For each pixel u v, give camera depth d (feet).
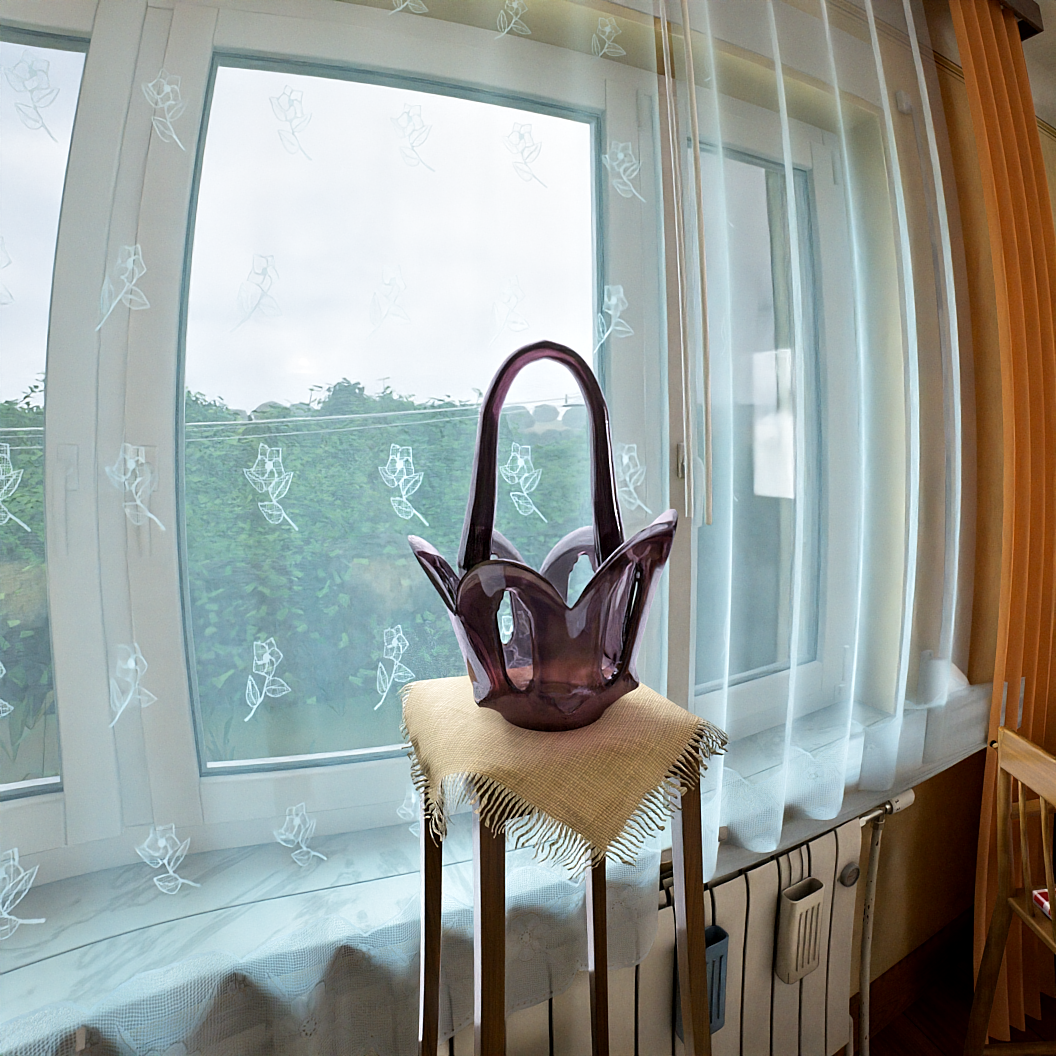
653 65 4.023
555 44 3.781
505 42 3.624
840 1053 3.780
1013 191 4.375
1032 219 4.462
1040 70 5.817
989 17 4.466
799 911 3.117
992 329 5.041
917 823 4.349
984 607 4.807
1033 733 4.157
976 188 5.121
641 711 1.865
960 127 5.104
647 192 3.992
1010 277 4.206
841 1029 3.435
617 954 2.645
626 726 1.779
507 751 1.602
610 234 3.779
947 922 4.533
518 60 3.585
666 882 3.090
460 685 2.081
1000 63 4.439
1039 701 4.163
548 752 1.611
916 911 4.335
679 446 3.860
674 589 3.820
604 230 3.821
